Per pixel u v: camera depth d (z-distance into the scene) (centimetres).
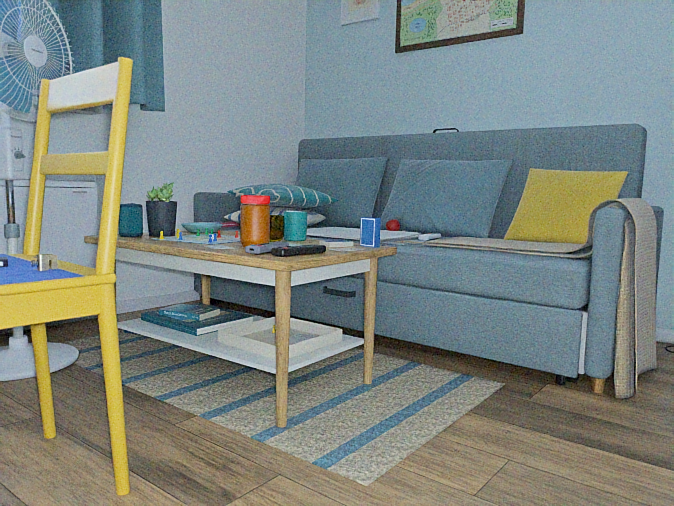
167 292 282.8
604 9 241.4
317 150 322.8
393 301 210.7
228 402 156.2
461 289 192.6
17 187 202.3
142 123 263.0
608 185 219.9
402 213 264.7
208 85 291.3
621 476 121.4
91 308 100.7
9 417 143.3
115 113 101.0
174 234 189.1
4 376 168.6
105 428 138.4
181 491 110.8
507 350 184.0
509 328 183.0
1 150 173.8
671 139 229.5
